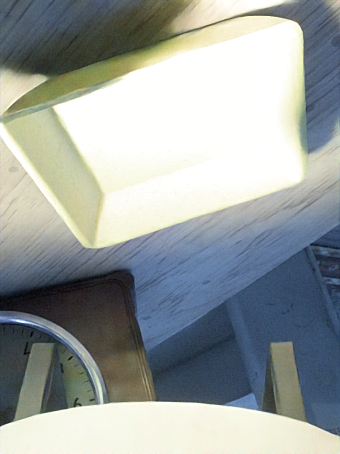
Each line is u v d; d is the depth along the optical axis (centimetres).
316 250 250.2
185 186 24.2
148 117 21.0
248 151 24.1
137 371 28.5
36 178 19.6
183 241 30.2
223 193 24.2
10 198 23.6
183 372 136.1
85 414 8.4
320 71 22.2
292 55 18.1
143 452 7.6
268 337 113.0
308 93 23.1
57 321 29.4
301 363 118.6
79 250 28.3
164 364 135.0
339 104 24.2
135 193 24.2
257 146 24.1
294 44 17.6
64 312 29.7
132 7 17.5
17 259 27.5
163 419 8.2
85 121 20.3
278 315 120.8
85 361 28.3
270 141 23.7
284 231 32.3
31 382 10.6
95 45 18.3
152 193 24.2
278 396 10.4
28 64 18.2
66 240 27.3
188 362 136.0
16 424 8.6
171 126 21.7
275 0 18.7
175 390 136.2
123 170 23.2
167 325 39.0
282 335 117.9
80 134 20.8
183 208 24.2
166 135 22.1
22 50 17.7
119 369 28.5
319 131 25.4
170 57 16.9
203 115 21.7
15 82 18.7
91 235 24.0
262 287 121.2
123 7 17.4
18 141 18.1
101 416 8.3
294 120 21.1
